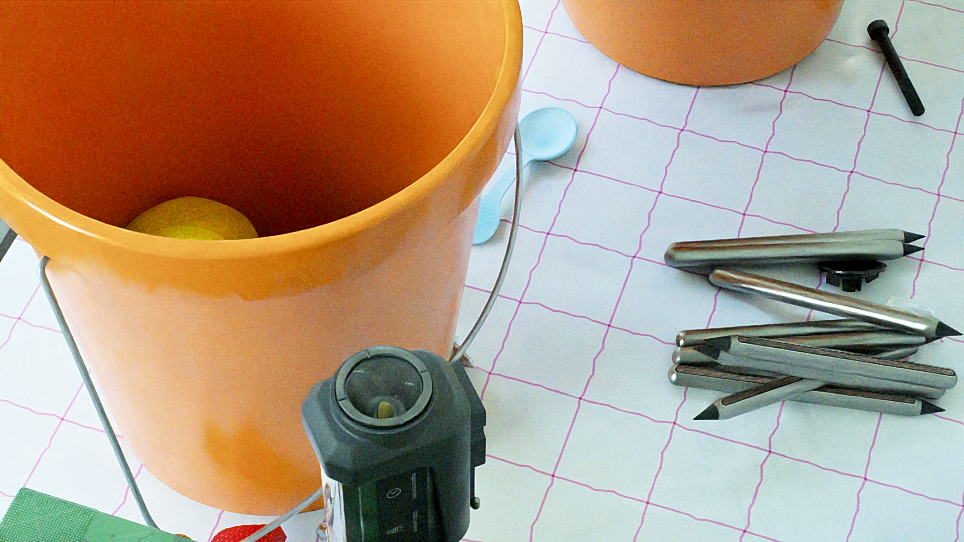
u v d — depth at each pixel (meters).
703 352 1.069
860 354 1.085
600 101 1.255
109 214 1.082
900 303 1.152
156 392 0.960
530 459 1.090
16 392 1.115
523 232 1.188
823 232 1.190
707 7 1.190
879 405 1.102
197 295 0.846
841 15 1.303
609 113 1.248
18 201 0.845
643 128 1.241
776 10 1.201
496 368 1.127
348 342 0.923
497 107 0.876
